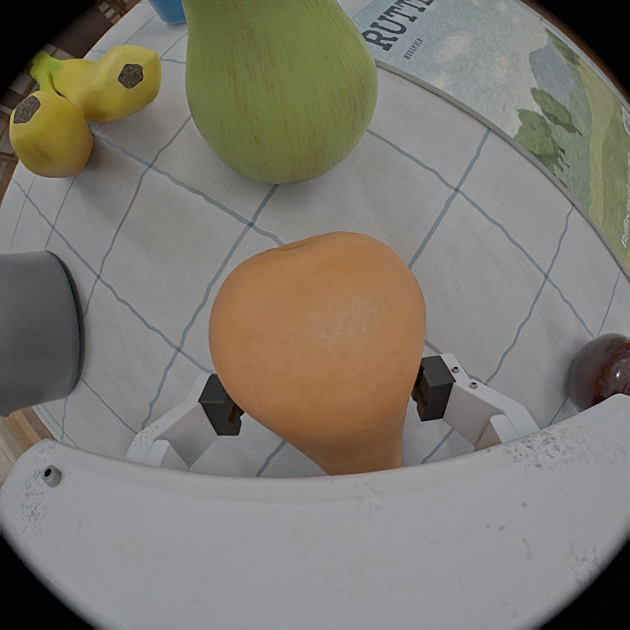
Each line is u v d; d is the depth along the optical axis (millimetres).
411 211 113
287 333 53
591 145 93
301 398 55
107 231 121
